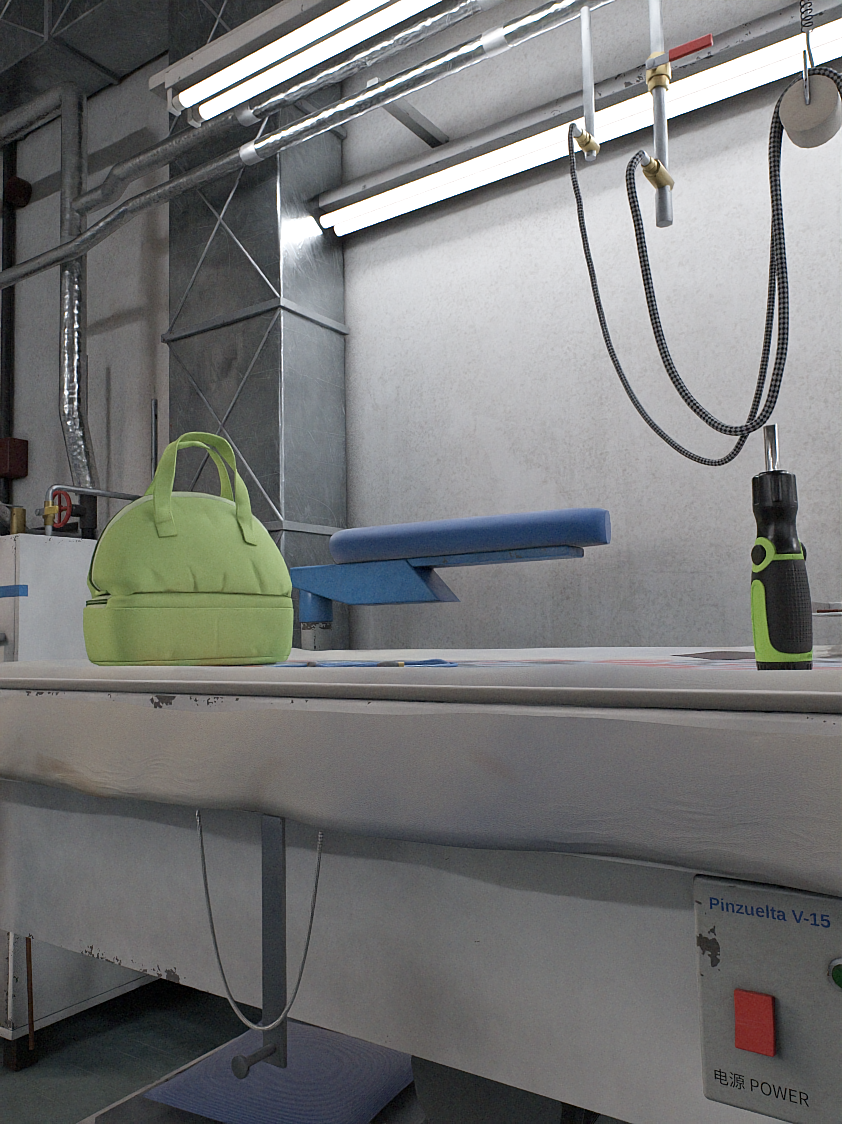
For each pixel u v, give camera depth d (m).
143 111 2.656
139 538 1.118
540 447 1.835
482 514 1.906
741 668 0.788
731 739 0.523
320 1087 1.277
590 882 0.716
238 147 2.057
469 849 0.782
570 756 0.574
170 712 0.810
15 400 2.971
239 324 2.024
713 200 1.656
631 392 1.328
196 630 1.124
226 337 2.046
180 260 2.154
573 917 0.723
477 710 0.626
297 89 1.851
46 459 2.850
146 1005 2.133
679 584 1.653
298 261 2.012
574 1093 0.715
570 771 0.573
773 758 0.506
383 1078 1.315
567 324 1.814
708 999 0.533
